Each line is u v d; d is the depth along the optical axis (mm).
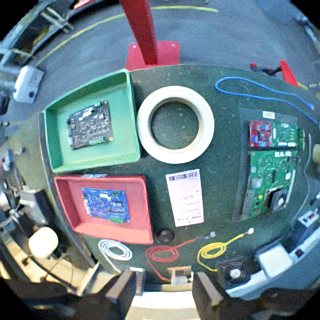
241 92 167
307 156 178
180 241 231
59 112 181
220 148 189
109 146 192
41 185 226
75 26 637
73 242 264
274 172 174
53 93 862
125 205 209
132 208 213
